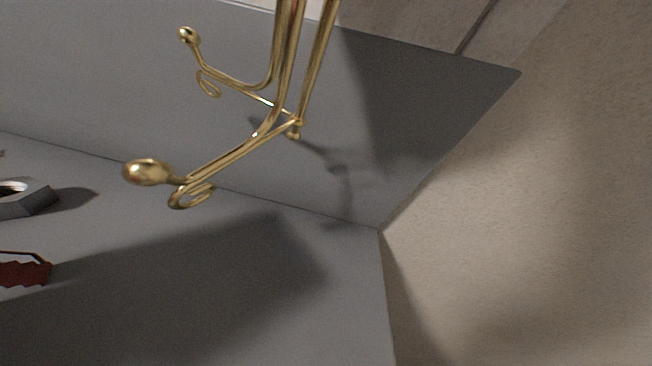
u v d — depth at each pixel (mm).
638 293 186
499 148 126
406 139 112
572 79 100
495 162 132
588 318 224
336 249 133
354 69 95
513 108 112
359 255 132
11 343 63
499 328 275
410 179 128
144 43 104
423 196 159
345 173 133
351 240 144
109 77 120
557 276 190
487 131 121
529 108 110
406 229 186
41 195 108
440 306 266
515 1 83
